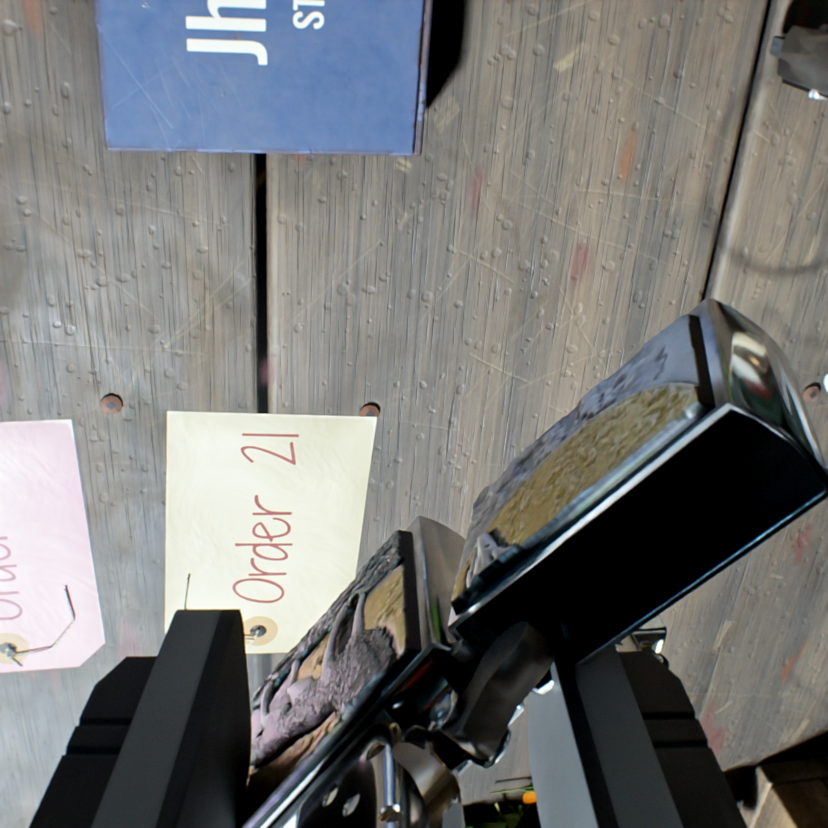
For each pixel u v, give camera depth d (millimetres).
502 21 239
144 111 216
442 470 304
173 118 218
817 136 271
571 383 297
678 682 95
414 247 265
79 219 243
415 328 277
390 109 226
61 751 333
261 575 309
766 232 283
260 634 323
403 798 83
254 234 255
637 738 82
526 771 387
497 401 295
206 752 84
